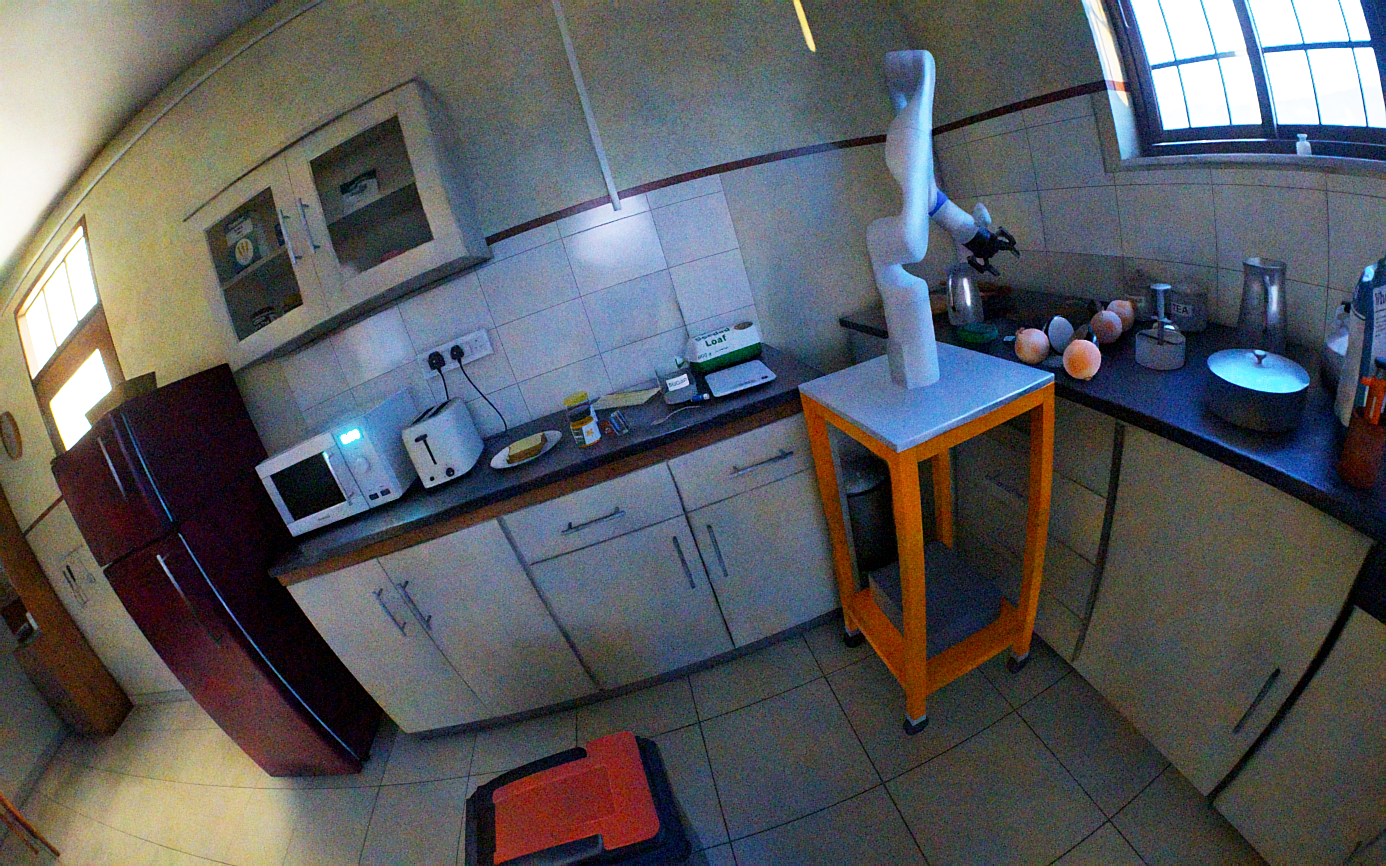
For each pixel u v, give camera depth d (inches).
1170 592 24.37
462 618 47.13
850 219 63.20
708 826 37.66
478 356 57.32
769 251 62.47
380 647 46.22
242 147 41.27
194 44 30.07
